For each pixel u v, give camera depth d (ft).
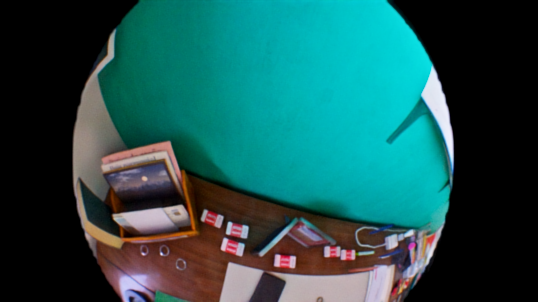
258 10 0.382
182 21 0.416
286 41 0.464
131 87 0.736
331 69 0.504
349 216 1.657
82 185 0.430
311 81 0.571
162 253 0.966
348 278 1.162
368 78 0.470
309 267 1.207
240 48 0.518
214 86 0.689
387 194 1.093
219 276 1.013
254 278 1.063
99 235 0.474
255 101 0.719
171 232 1.077
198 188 1.393
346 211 1.544
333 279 1.149
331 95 0.594
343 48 0.419
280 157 1.028
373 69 0.430
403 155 0.699
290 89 0.627
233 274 1.045
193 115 0.880
